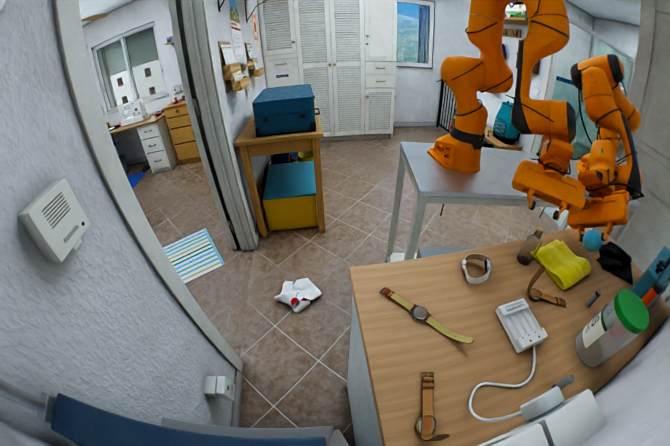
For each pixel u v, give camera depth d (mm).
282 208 1835
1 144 164
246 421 877
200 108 1190
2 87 145
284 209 1842
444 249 1271
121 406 327
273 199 1782
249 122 1756
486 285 466
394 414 294
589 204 463
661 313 256
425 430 260
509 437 120
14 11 113
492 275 485
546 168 506
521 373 302
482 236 1772
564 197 440
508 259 515
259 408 934
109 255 422
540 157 511
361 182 2496
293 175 2015
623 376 175
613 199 380
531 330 354
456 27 2931
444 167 834
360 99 3081
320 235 1898
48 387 182
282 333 1268
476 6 494
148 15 2215
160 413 439
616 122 405
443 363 350
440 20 2876
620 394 119
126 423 170
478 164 798
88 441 137
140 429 170
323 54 2703
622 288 364
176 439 171
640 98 642
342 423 876
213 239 1908
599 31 1755
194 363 689
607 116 426
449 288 473
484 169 825
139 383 411
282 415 910
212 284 1545
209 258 1734
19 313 177
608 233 384
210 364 799
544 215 1914
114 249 441
